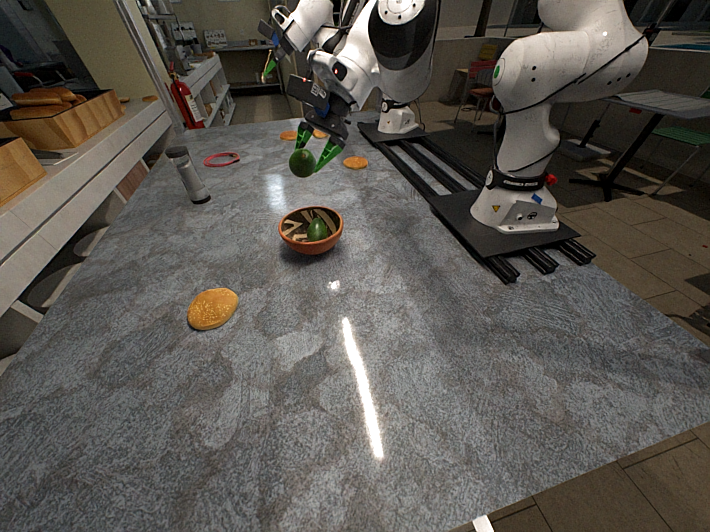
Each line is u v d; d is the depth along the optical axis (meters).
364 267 0.630
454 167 0.998
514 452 0.358
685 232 1.949
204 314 0.517
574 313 0.518
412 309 0.536
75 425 0.398
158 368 0.460
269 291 0.583
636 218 2.096
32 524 0.320
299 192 0.913
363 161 1.043
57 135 1.119
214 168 1.086
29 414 0.411
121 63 1.792
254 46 5.293
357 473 0.346
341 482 0.340
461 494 0.328
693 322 1.397
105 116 1.404
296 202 0.864
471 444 0.366
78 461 0.365
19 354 0.488
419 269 0.620
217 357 0.472
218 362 0.465
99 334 0.515
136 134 1.529
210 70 3.681
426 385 0.426
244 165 1.099
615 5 0.411
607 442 0.363
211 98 3.599
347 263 0.642
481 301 0.546
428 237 0.708
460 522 0.310
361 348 0.476
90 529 0.315
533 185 0.589
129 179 1.391
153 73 1.269
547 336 0.483
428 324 0.509
